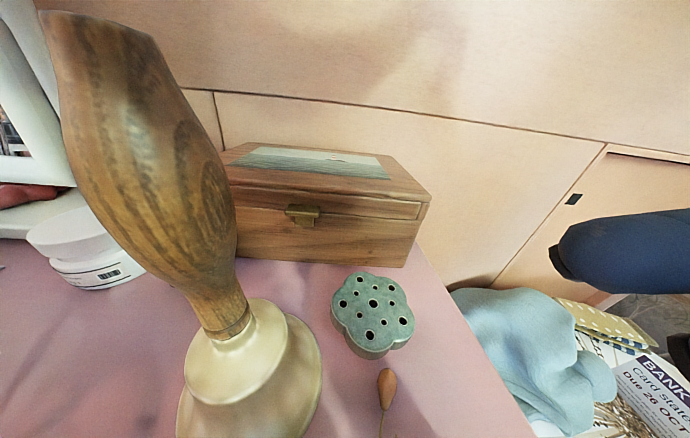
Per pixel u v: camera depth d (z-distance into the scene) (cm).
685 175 41.7
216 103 25.7
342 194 14.7
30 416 8.2
